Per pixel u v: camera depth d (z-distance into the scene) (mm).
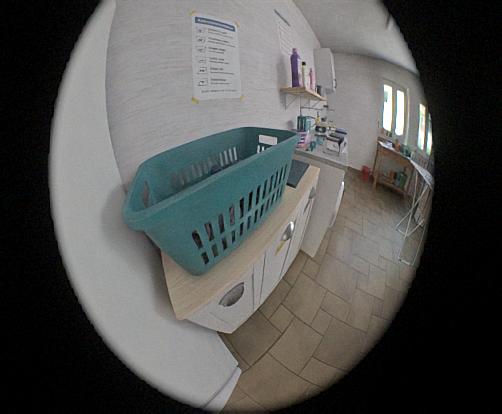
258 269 343
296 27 859
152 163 346
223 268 273
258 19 543
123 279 107
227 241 274
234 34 485
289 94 973
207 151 499
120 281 94
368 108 1387
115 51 148
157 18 218
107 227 123
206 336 316
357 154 1930
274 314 604
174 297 189
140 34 202
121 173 306
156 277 275
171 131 434
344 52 1375
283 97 914
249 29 531
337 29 849
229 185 211
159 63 315
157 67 315
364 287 391
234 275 255
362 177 1699
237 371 186
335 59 1668
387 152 973
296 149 880
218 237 241
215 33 421
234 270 267
